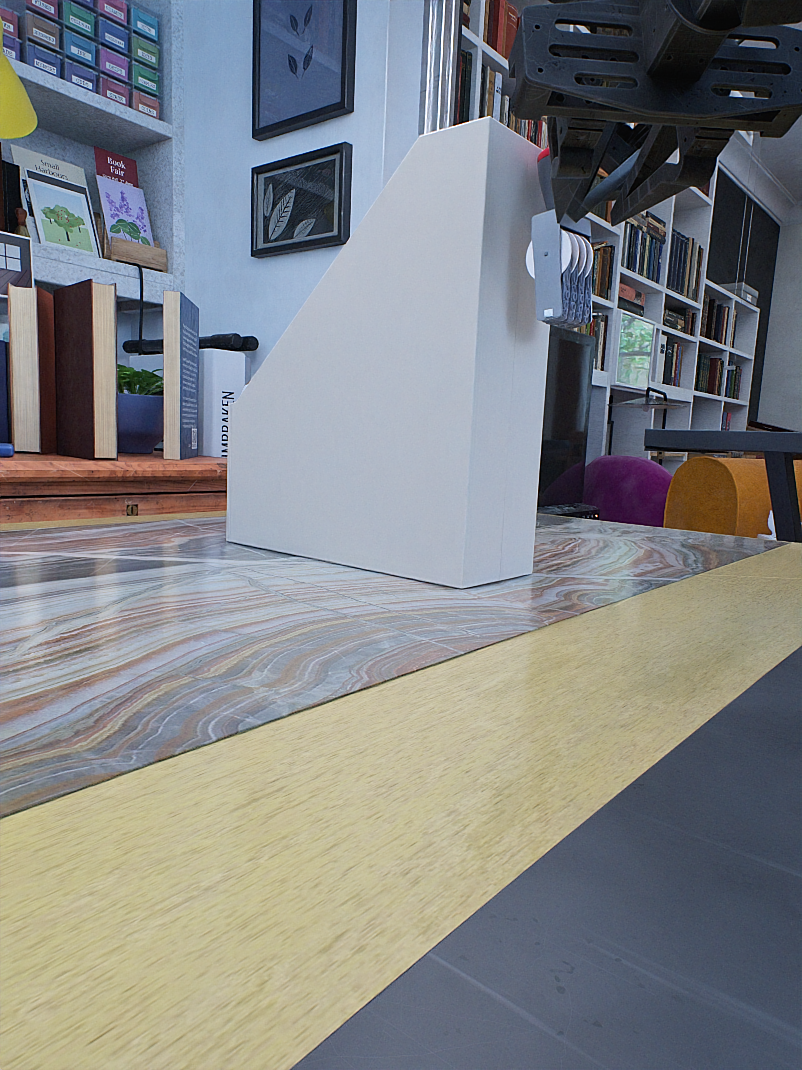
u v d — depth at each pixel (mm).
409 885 186
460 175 515
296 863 193
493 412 542
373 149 1349
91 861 191
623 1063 105
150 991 149
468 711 304
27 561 572
